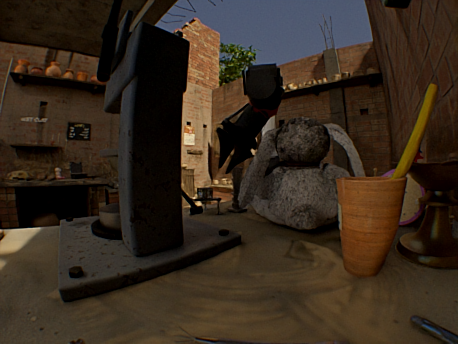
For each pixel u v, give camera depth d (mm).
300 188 302
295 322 110
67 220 266
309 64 3098
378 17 1052
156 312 119
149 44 189
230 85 4445
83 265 144
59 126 2330
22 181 1504
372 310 103
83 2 1426
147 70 190
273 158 628
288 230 328
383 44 1276
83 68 2537
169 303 133
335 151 2800
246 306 133
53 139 2265
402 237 200
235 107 4334
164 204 210
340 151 2744
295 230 326
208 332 103
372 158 2458
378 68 2292
